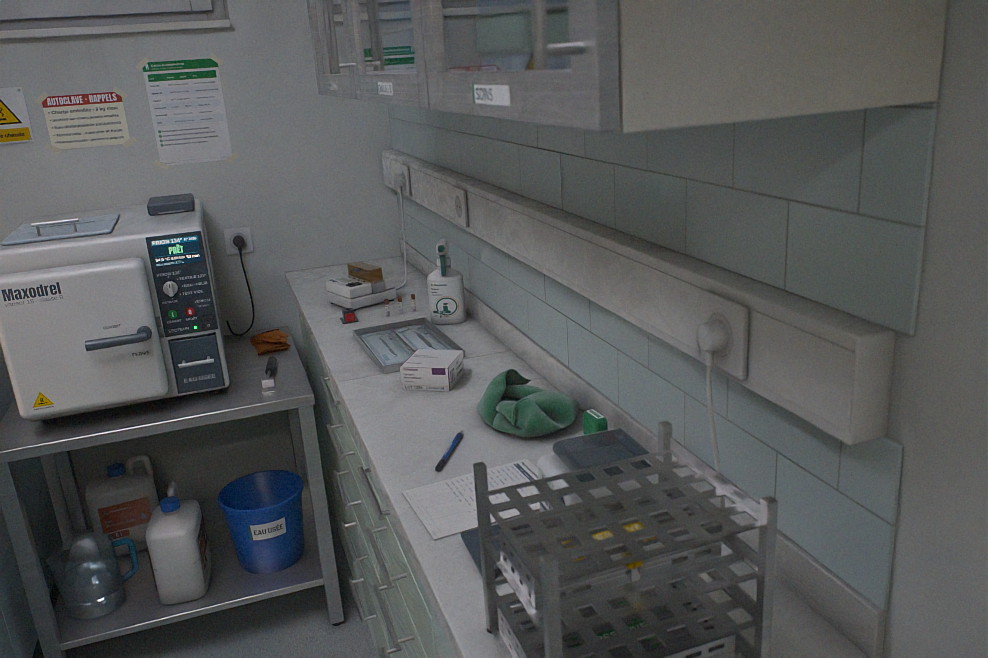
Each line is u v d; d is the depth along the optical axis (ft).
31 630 7.202
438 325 6.647
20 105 7.564
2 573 6.703
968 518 2.369
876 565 2.731
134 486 8.043
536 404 4.579
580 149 4.368
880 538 2.692
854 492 2.775
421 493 4.063
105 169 7.954
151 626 7.161
